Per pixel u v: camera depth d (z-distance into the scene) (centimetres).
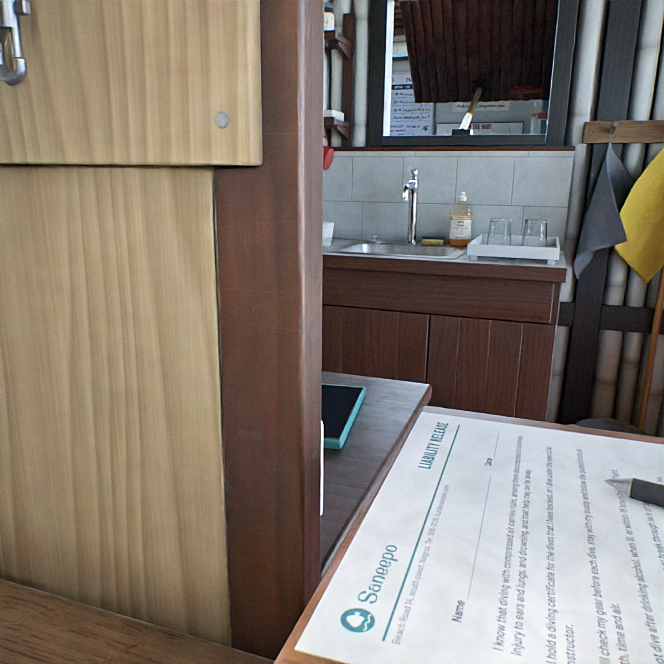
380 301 186.7
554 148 202.9
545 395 176.2
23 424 38.4
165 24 27.3
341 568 22.6
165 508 36.0
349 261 184.9
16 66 27.2
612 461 31.6
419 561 23.1
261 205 29.2
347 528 43.1
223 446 33.6
